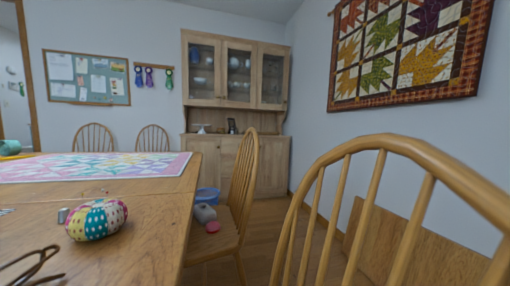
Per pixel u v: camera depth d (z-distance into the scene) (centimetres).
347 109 130.1
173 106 219.5
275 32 240.9
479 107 69.8
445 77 76.5
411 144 18.2
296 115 214.4
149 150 207.5
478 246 70.1
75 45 186.8
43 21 177.7
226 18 222.3
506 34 63.4
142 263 21.9
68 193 42.4
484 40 65.6
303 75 198.4
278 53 211.6
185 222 31.3
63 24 182.0
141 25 199.8
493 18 66.3
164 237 27.0
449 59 75.2
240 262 74.3
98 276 19.8
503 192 12.5
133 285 18.9
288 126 235.8
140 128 213.1
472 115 71.6
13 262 16.9
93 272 20.3
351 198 132.3
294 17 218.8
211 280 102.4
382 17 104.1
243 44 199.5
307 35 190.3
